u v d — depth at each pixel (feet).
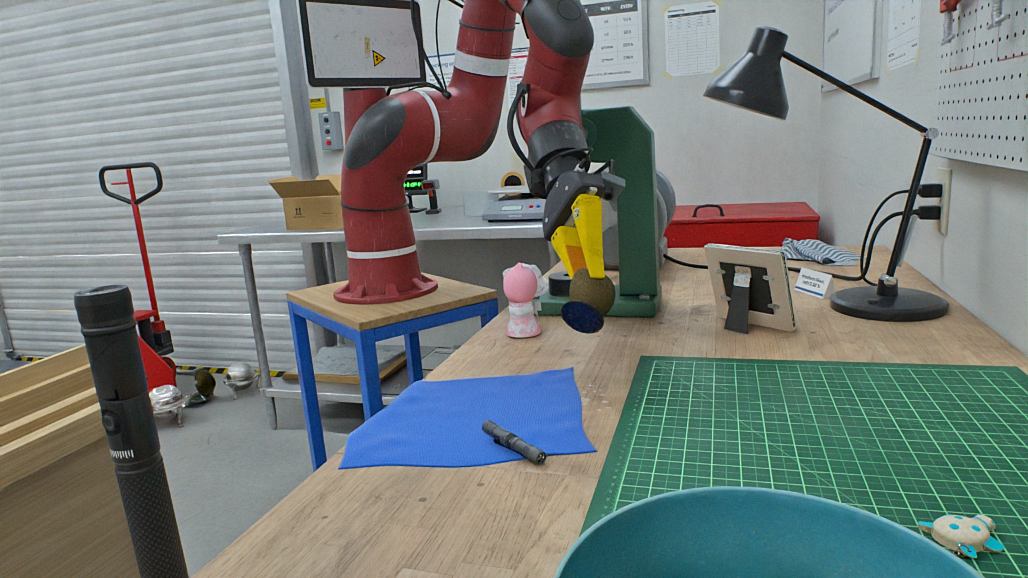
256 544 1.773
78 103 12.214
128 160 12.135
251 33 10.815
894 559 1.000
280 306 11.805
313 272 11.326
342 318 3.872
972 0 3.116
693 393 2.542
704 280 4.402
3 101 12.782
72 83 12.155
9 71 12.614
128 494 1.221
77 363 5.388
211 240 11.982
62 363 5.255
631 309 3.648
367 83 4.043
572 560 0.989
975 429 2.084
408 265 4.261
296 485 8.117
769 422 2.250
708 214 8.232
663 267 4.896
